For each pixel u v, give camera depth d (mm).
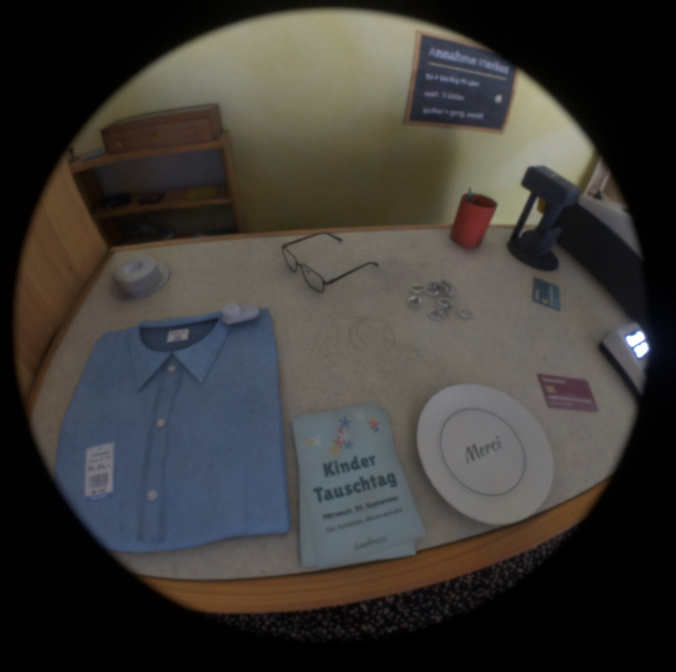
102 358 360
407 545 234
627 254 443
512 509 247
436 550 235
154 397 322
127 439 282
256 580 216
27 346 329
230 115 1212
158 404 314
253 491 255
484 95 1258
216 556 227
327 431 308
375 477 276
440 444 301
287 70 1110
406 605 785
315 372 368
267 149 1358
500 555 227
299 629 729
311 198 1590
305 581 217
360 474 278
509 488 267
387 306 457
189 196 1312
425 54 1103
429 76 1182
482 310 457
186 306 447
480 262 553
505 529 243
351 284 494
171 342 382
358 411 325
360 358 385
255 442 288
